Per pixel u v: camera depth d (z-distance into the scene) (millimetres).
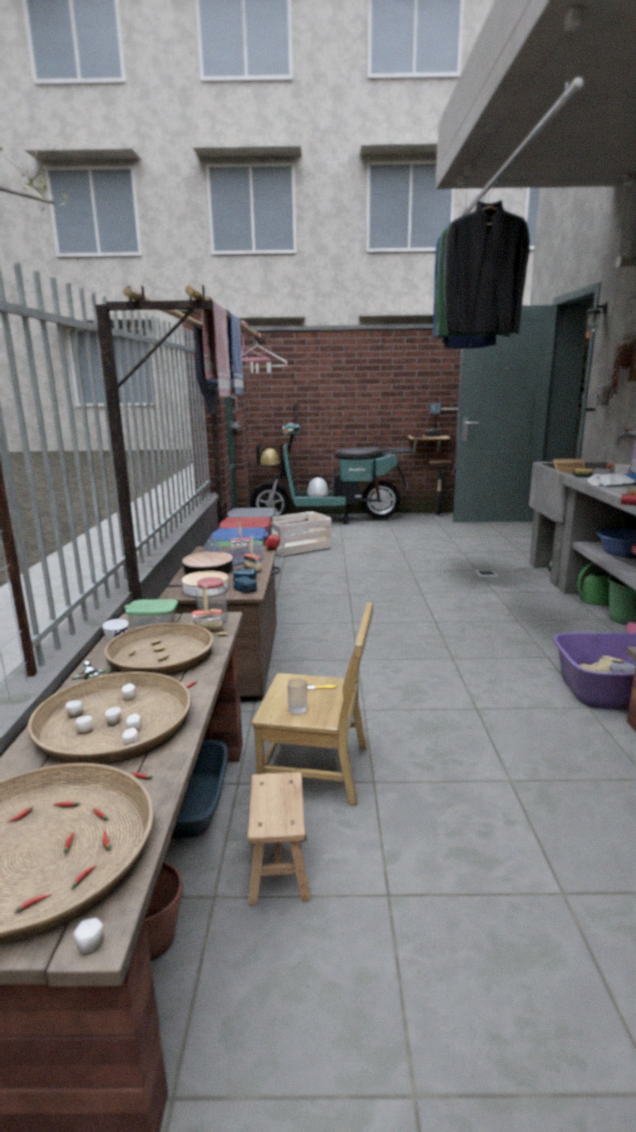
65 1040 1035
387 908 1664
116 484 2342
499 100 2992
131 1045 1039
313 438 6313
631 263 3977
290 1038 1339
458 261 3488
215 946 1560
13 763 1406
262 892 1722
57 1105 1085
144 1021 1081
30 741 1492
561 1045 1317
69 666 1862
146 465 2959
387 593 4108
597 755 2322
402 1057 1298
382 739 2445
